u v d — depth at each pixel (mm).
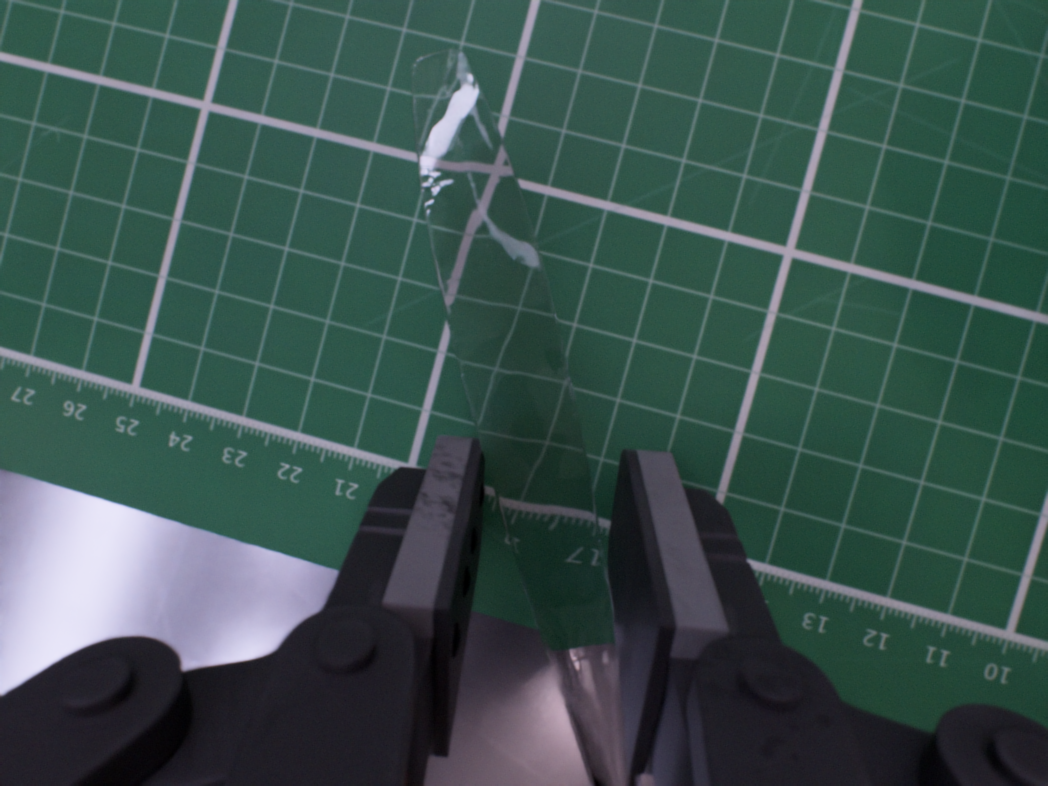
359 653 54
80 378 112
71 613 115
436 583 66
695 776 51
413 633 64
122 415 112
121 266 111
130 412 111
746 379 105
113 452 112
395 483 89
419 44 107
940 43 102
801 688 53
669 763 61
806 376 104
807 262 104
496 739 111
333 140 108
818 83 103
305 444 109
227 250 110
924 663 103
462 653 82
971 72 101
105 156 111
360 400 109
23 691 50
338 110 108
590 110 105
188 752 52
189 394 111
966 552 103
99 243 111
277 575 113
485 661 111
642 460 90
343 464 109
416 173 107
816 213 103
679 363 105
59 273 112
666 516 78
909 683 104
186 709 53
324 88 108
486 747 111
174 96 110
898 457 103
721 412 105
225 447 110
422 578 66
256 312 110
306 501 110
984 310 102
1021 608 102
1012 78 101
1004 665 103
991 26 101
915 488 103
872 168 103
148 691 51
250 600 113
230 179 110
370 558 75
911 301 103
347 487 109
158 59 110
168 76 110
